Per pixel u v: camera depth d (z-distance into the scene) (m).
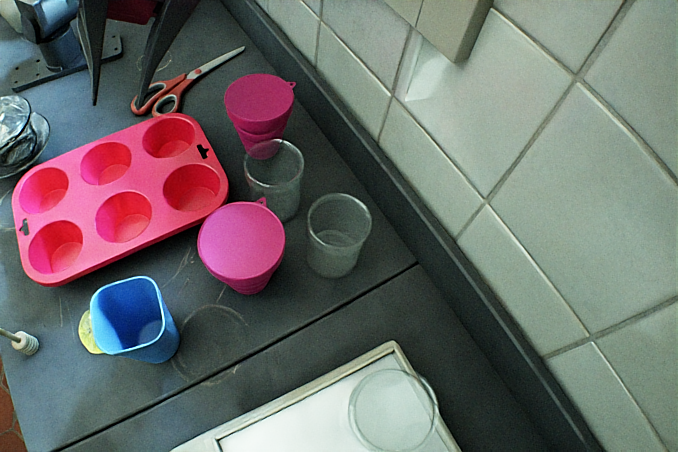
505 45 0.271
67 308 0.416
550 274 0.326
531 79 0.265
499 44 0.275
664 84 0.183
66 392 0.372
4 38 0.639
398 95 0.413
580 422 0.337
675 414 0.246
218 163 0.481
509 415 0.403
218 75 0.613
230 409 0.385
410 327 0.445
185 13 0.276
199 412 0.381
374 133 0.489
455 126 0.358
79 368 0.386
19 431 1.025
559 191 0.284
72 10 0.517
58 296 0.421
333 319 0.442
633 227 0.237
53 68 0.576
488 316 0.397
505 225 0.356
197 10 0.699
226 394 0.392
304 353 0.421
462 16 0.272
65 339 0.399
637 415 0.283
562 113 0.254
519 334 0.377
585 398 0.337
